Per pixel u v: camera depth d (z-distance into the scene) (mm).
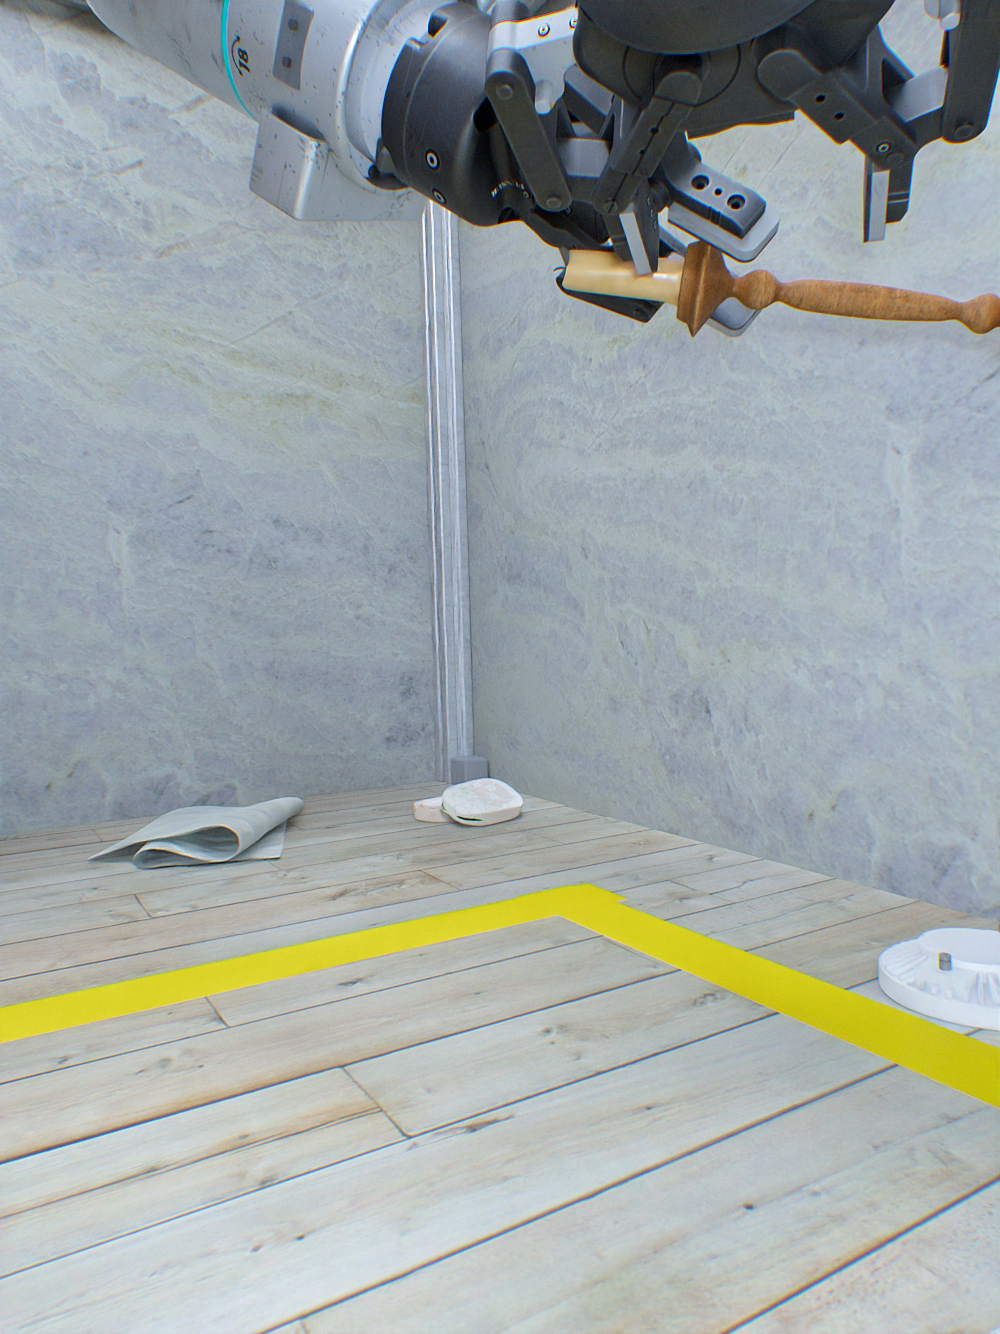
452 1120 293
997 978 357
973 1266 221
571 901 519
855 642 532
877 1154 268
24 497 745
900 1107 293
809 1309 209
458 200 396
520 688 849
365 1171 267
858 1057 327
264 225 839
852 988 388
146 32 441
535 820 738
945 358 476
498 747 889
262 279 839
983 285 457
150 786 799
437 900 529
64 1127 296
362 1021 369
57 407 755
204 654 820
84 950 462
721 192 340
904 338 496
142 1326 210
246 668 840
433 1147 278
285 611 857
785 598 575
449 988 400
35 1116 303
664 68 248
